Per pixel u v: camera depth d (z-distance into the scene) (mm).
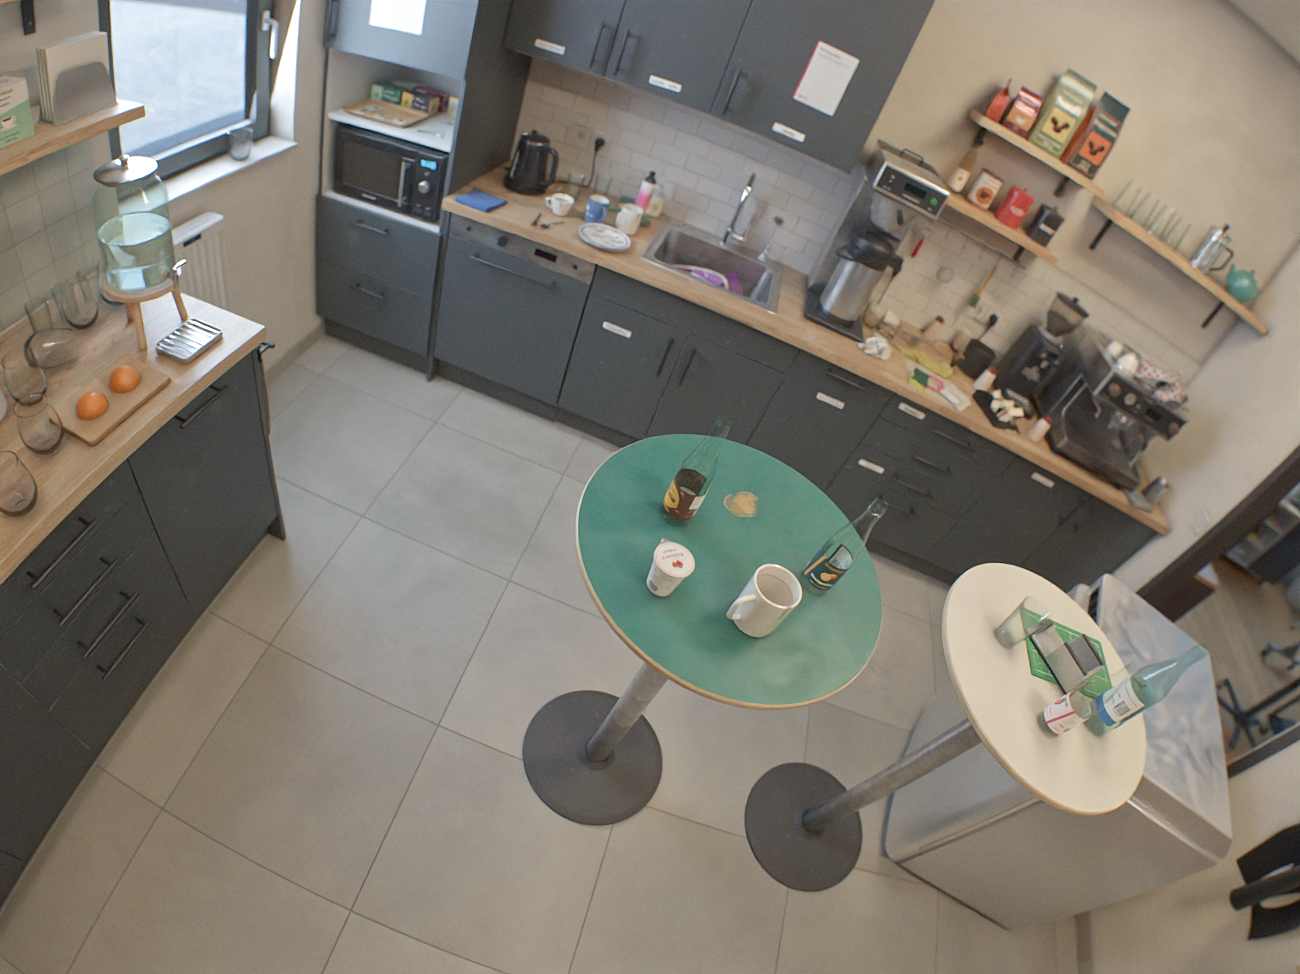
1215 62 1524
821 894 1748
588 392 2625
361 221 2295
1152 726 1301
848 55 1737
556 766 1803
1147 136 1805
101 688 1249
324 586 1988
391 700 1808
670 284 2171
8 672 942
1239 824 1392
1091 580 2562
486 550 2293
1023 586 1305
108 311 1298
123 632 1295
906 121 2091
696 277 2249
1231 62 1496
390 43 1800
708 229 2598
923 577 2902
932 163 2166
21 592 926
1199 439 2195
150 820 1326
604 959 1473
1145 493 2297
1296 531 3725
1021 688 1089
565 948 1469
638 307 2307
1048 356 2220
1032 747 997
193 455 1383
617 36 1873
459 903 1475
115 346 1232
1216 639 3428
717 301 2169
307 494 2207
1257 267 1923
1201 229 1935
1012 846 1519
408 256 2365
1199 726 1353
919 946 1681
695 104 1975
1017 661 1136
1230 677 3189
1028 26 1718
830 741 2151
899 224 1895
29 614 960
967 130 2041
